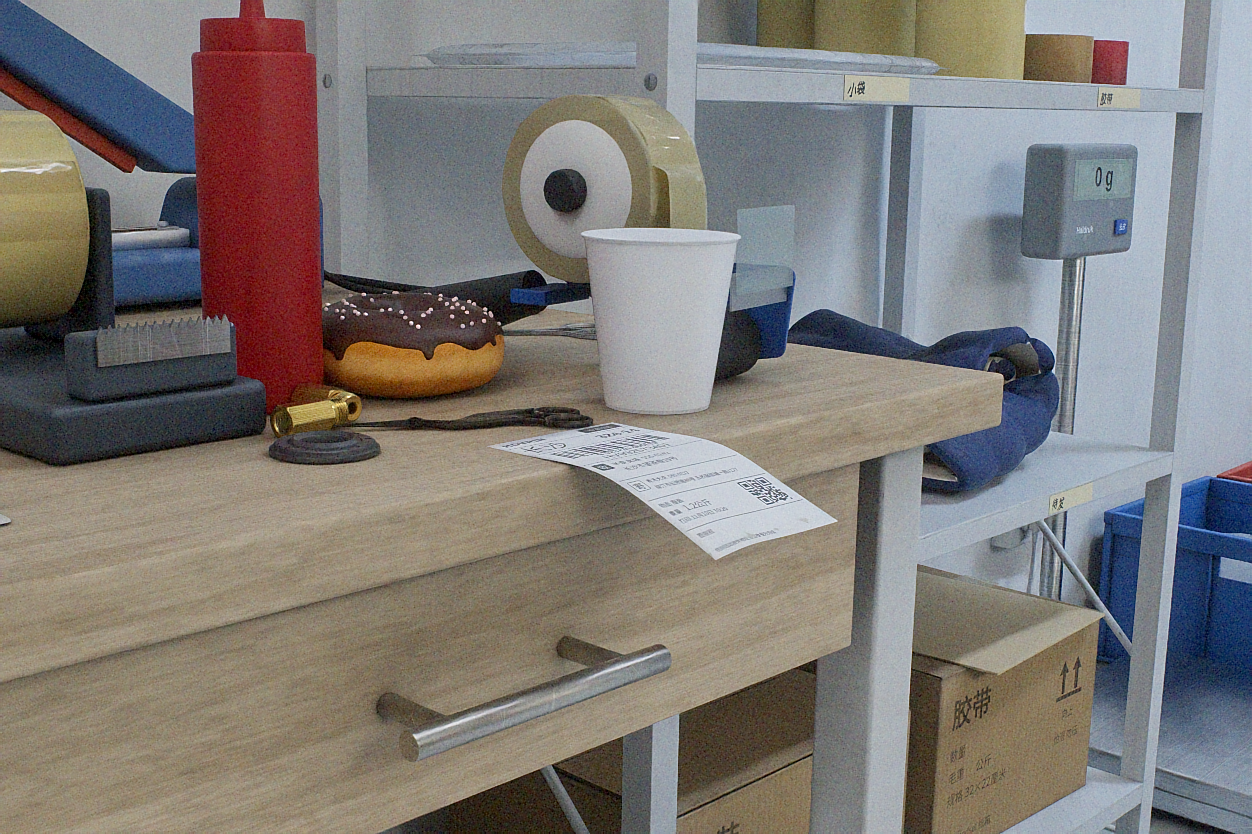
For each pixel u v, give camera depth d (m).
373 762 0.607
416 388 0.752
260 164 0.695
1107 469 1.681
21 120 0.711
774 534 0.610
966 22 1.478
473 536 0.597
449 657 0.628
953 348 1.655
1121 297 2.552
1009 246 2.268
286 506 0.560
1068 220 2.127
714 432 0.700
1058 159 2.106
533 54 1.243
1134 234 2.553
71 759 0.511
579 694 0.621
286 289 0.711
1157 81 2.534
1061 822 1.749
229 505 0.560
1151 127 2.542
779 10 1.690
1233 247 2.852
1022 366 1.731
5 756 0.494
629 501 0.659
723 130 1.772
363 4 1.333
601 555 0.684
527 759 0.669
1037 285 2.345
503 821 1.447
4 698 0.491
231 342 0.658
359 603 0.590
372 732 0.604
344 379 0.753
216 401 0.657
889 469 0.855
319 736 0.585
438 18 1.456
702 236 0.740
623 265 0.718
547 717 0.674
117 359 0.620
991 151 2.194
